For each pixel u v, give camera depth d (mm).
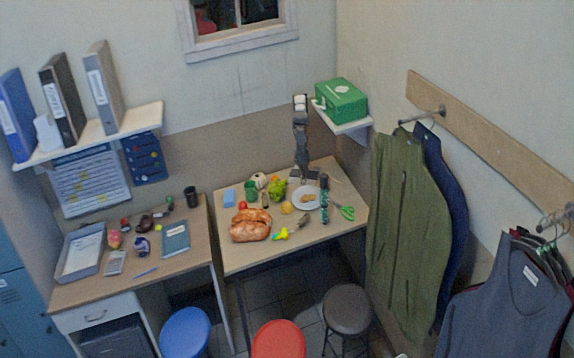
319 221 1880
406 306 1412
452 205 1119
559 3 689
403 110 1458
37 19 1493
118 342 1853
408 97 1370
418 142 1150
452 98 1116
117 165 1929
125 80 1758
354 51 1814
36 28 1507
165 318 2277
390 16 1412
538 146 832
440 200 1069
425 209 1161
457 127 1116
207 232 1910
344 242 2585
